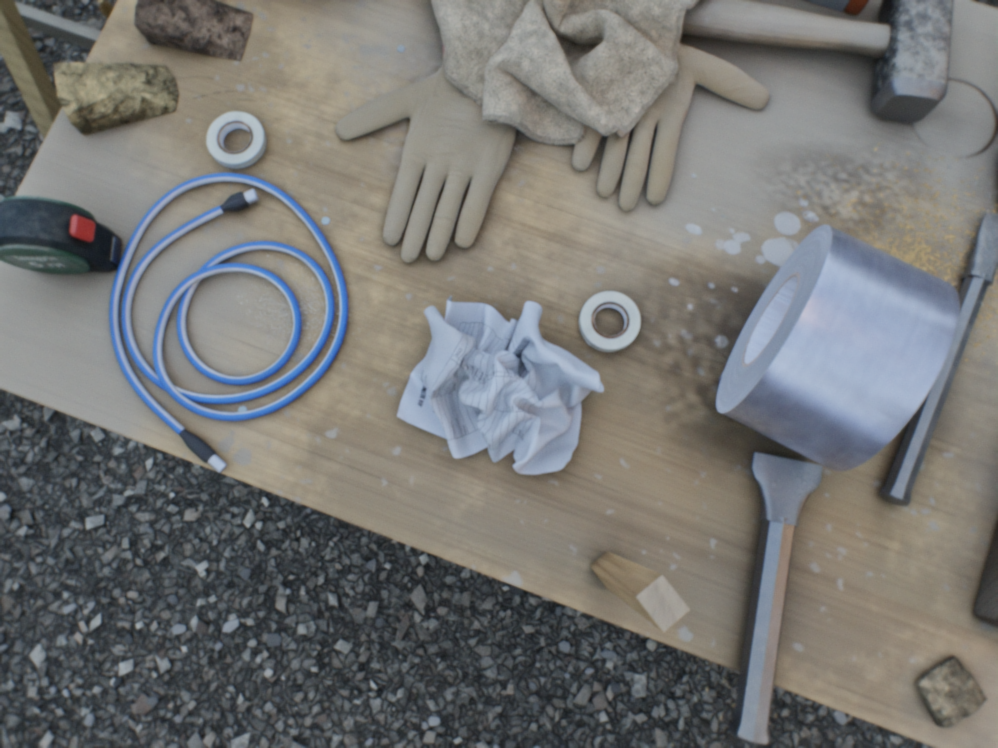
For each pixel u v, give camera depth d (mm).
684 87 612
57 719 1218
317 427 569
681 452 565
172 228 600
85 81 598
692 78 611
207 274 582
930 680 526
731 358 567
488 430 544
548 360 522
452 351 528
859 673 534
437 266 594
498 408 547
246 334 583
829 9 638
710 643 538
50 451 1305
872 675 534
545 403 531
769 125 617
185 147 614
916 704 530
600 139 605
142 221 594
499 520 555
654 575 376
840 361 436
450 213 587
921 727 527
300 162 611
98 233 566
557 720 1211
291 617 1250
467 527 554
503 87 582
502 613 1245
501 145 598
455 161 596
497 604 1254
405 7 639
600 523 555
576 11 606
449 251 596
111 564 1265
